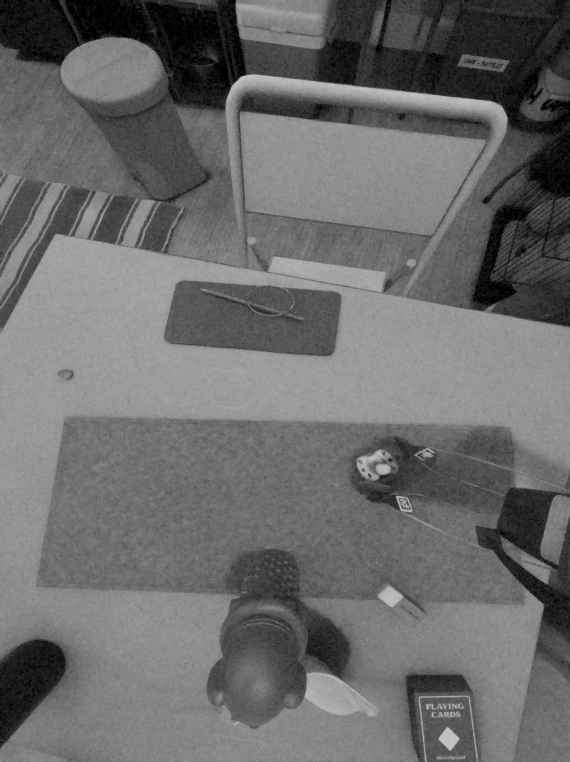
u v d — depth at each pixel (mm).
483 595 304
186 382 353
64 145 1281
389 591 295
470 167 389
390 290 1136
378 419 341
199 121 1290
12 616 312
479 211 1189
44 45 1282
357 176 421
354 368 352
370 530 316
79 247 387
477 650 299
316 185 441
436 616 305
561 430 335
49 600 314
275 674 174
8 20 1214
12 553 323
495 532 183
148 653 303
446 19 1225
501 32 963
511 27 946
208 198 1222
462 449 329
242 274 376
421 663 298
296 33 1000
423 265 527
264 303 365
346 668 298
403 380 349
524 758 399
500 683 293
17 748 303
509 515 185
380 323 362
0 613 312
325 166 416
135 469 332
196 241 1188
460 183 408
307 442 334
